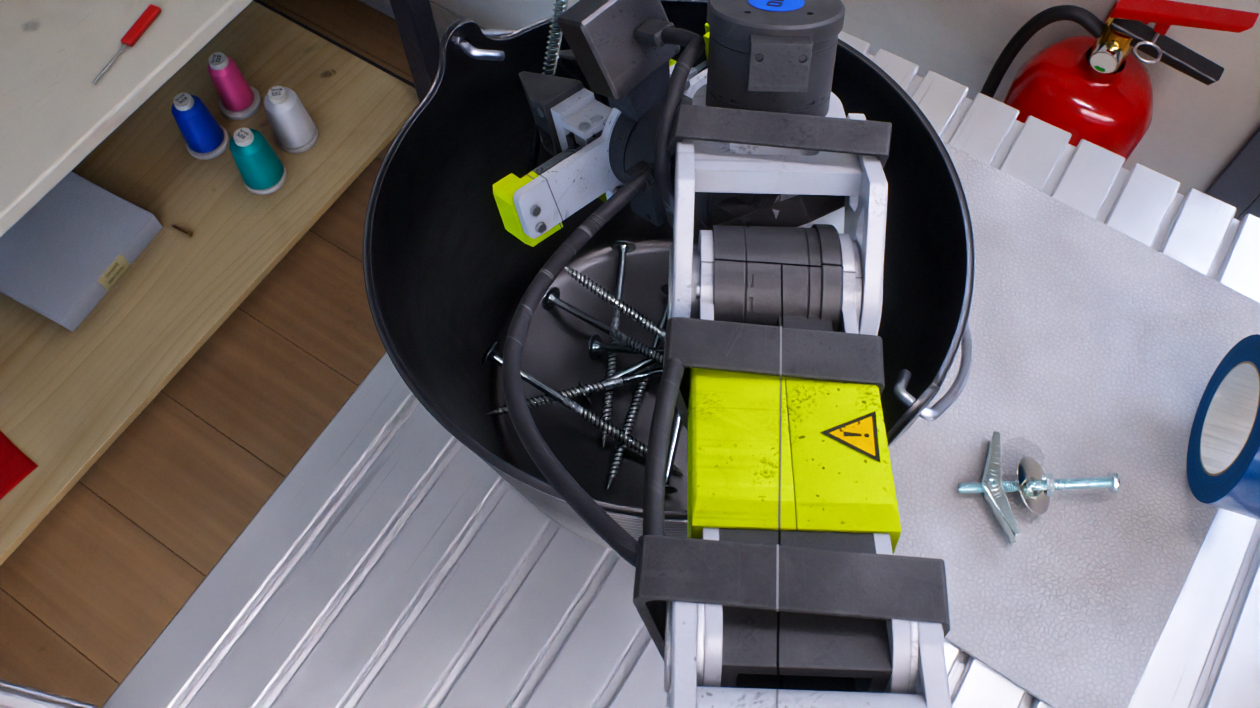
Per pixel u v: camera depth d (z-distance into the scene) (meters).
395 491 0.745
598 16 0.464
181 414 1.652
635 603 0.311
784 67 0.414
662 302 0.800
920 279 0.619
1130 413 0.760
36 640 1.498
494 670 0.690
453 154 0.654
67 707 0.622
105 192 1.551
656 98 0.509
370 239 0.569
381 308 0.556
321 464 0.755
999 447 0.732
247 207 1.579
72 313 1.471
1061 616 0.696
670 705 0.299
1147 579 0.707
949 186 0.585
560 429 0.755
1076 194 0.850
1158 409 0.761
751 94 0.433
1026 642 0.689
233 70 1.587
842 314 0.398
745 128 0.415
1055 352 0.783
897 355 0.635
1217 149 1.178
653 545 0.314
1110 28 1.006
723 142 0.430
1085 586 0.705
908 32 1.305
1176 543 0.717
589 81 0.495
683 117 0.420
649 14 0.478
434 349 0.642
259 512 0.740
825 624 0.310
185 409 1.656
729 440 0.352
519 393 0.377
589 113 0.532
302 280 1.758
